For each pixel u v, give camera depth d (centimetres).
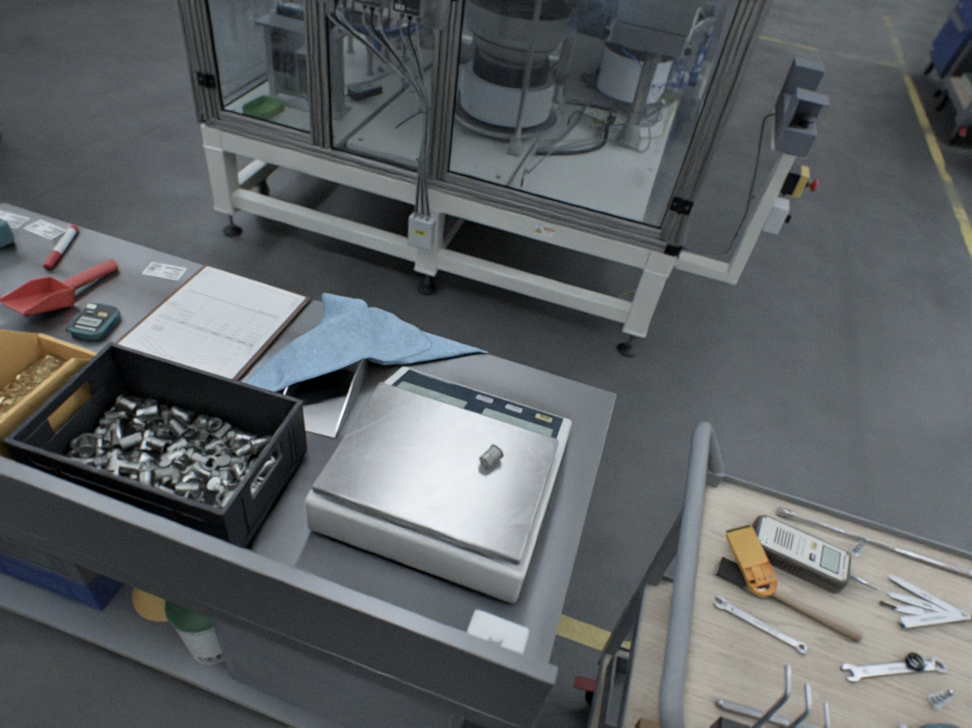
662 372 255.2
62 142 322.4
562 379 121.3
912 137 454.7
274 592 75.4
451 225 270.1
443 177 234.6
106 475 82.0
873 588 96.9
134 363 98.9
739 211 352.4
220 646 125.0
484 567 83.8
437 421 95.6
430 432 94.0
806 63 200.3
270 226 293.1
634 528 203.0
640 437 229.9
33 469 79.1
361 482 86.6
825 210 364.8
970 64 495.4
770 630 91.5
